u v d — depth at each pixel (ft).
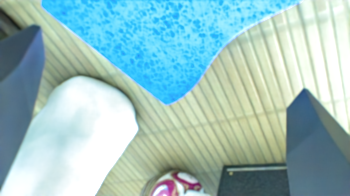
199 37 0.396
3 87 0.187
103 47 0.434
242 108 0.590
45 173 0.474
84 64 0.580
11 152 0.224
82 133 0.541
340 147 0.250
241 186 0.674
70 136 0.527
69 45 0.555
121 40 0.420
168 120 0.650
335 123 0.274
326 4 0.429
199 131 0.658
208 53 0.411
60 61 0.585
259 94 0.559
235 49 0.502
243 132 0.637
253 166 0.701
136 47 0.424
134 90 0.605
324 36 0.462
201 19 0.378
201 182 0.798
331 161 0.255
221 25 0.380
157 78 0.456
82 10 0.399
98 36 0.422
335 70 0.499
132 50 0.428
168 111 0.631
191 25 0.386
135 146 0.735
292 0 0.345
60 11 0.406
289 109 0.320
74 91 0.563
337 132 0.264
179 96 0.475
